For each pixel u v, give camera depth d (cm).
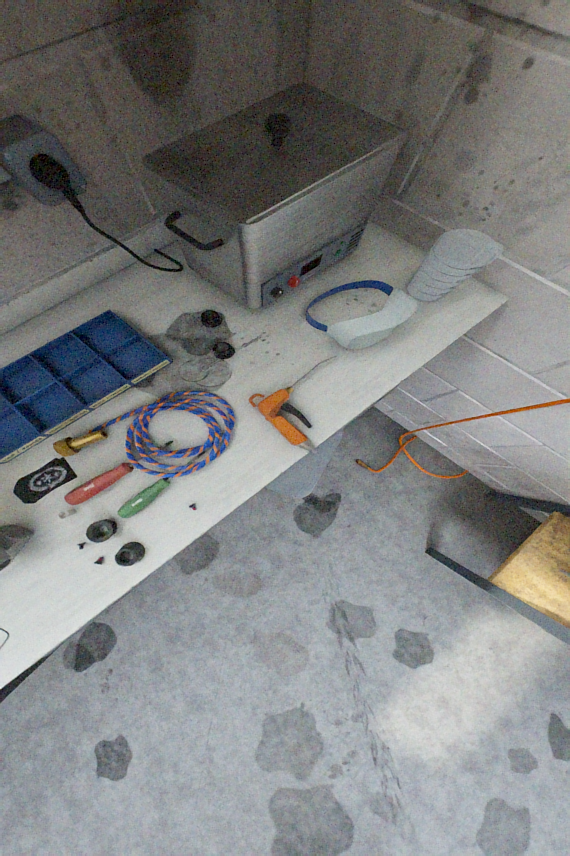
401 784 96.3
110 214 43.4
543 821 93.6
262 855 91.3
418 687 104.1
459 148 38.9
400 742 99.5
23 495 40.0
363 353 46.6
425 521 120.9
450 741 99.6
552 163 34.4
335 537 119.1
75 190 34.4
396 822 93.6
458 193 43.3
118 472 39.0
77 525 38.9
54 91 29.5
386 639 108.5
